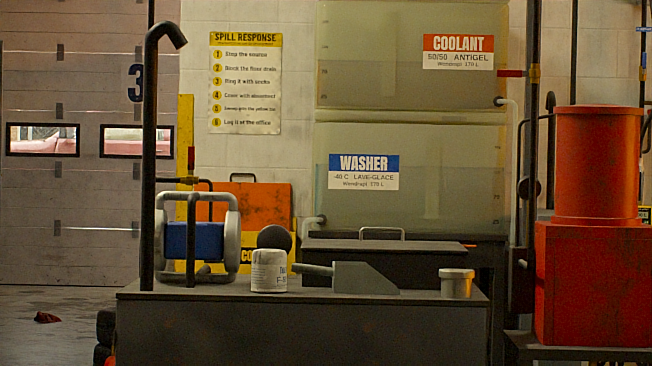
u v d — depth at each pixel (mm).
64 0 14686
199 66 6954
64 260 14740
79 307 12956
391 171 6234
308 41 6946
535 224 4574
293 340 4227
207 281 4549
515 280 4547
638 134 4430
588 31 6931
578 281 4345
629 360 4278
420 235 6228
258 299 4226
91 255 14736
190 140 6956
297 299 4225
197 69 6954
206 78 6955
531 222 4305
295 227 6960
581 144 4383
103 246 14733
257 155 6959
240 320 4228
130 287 4384
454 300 4220
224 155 6961
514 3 6932
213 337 4230
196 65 6954
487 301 4219
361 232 4845
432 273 4500
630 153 4395
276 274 4294
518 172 4566
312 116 6953
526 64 6056
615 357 4278
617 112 4358
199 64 6954
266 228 4851
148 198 4277
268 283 4290
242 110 6954
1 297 13623
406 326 4223
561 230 4343
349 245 4612
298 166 6958
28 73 14707
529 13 6050
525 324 6076
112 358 8109
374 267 4501
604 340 4348
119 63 14695
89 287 14692
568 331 4348
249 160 6960
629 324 4346
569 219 4395
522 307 4549
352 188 6237
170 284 4499
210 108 6955
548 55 6935
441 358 4224
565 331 4349
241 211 6947
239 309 4227
